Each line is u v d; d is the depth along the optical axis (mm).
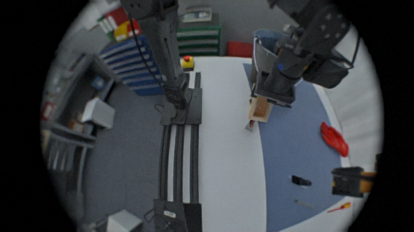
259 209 303
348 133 361
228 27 1050
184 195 330
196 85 486
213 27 668
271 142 401
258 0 684
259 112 391
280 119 441
